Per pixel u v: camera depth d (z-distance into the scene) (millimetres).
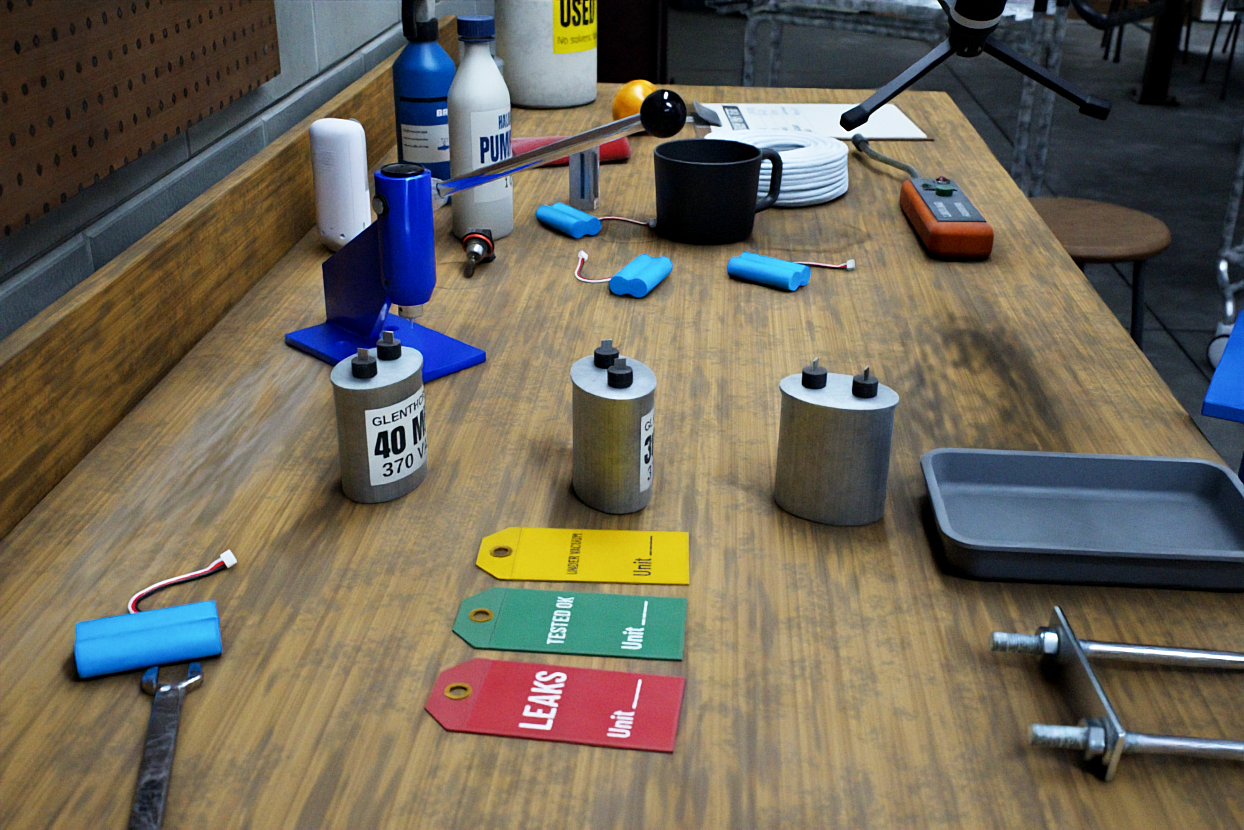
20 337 830
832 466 812
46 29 856
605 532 814
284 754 624
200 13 1108
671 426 959
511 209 1370
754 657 700
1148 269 4188
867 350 1097
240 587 756
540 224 1415
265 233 1246
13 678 676
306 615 731
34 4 840
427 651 701
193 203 1109
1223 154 5606
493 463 902
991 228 1306
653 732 639
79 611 732
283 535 810
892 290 1234
